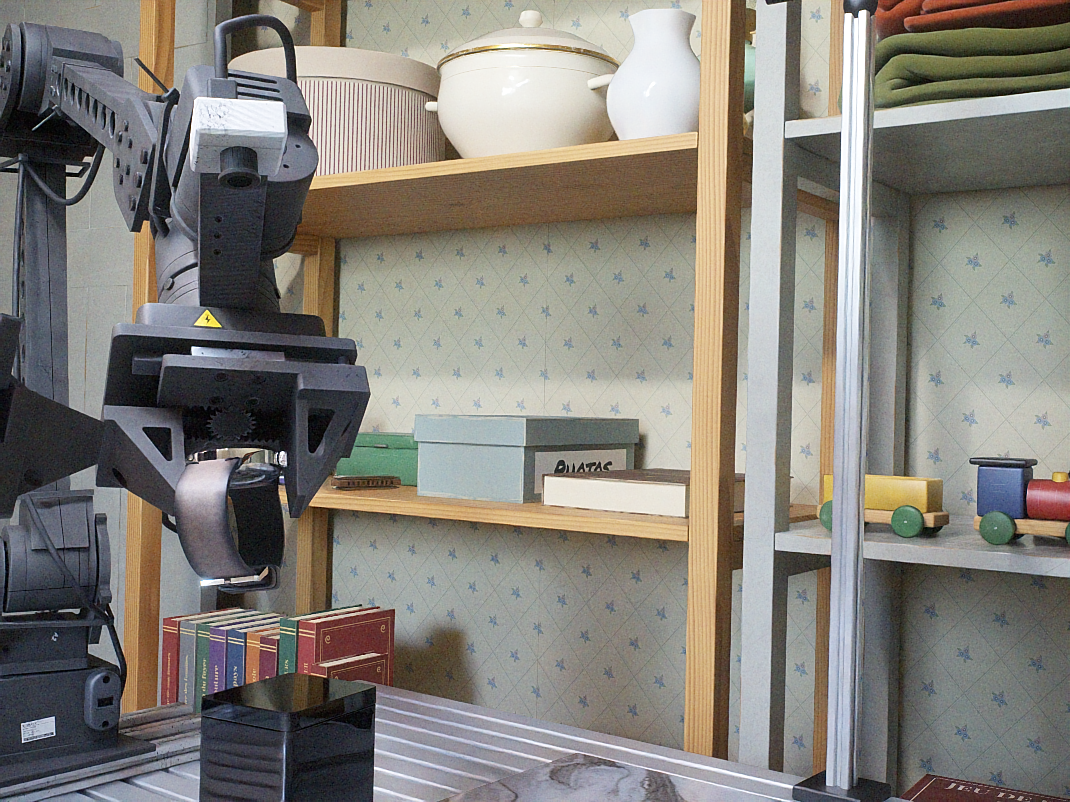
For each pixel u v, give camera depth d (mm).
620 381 1901
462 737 1184
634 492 1485
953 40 1266
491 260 2046
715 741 1344
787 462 1326
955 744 1603
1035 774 1546
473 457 1638
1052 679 1537
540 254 1990
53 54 942
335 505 1662
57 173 1051
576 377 1947
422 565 2119
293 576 2295
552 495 1560
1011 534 1228
